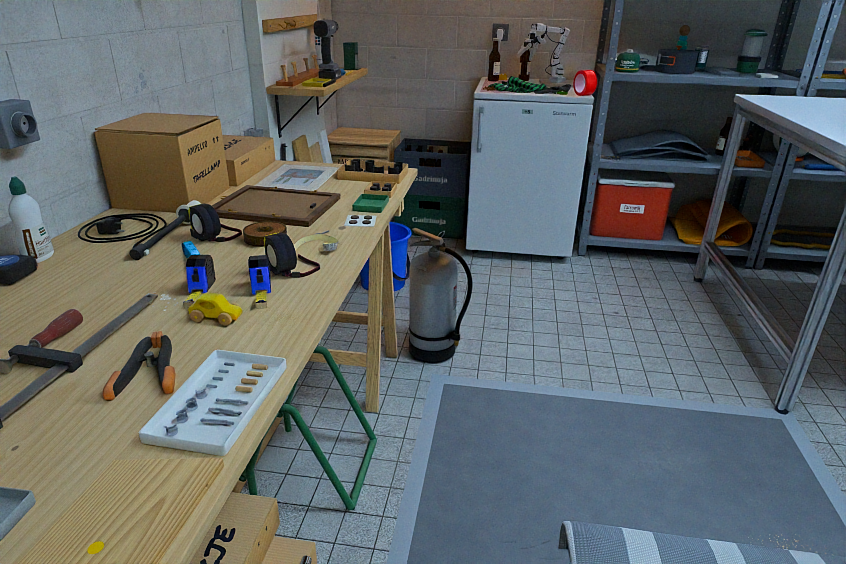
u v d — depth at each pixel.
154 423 0.777
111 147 1.461
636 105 3.195
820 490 1.685
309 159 2.778
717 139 3.208
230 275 1.196
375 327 1.879
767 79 2.647
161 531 0.616
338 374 1.722
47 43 1.303
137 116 1.589
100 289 1.131
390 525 1.551
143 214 1.495
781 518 1.592
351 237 1.390
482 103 2.735
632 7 2.988
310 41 2.760
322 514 1.579
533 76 3.206
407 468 1.736
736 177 3.275
